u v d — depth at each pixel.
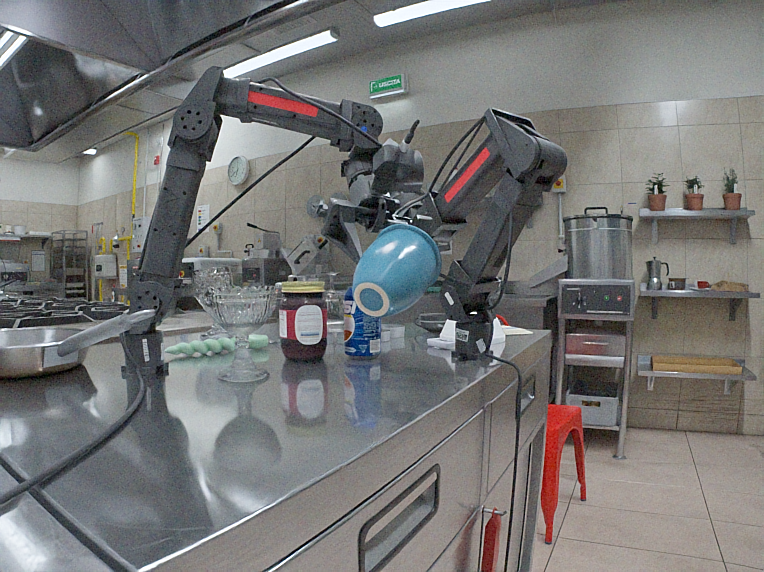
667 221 2.640
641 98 2.680
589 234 2.380
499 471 0.733
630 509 1.730
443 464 0.512
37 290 5.519
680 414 2.607
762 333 2.335
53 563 0.182
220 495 0.278
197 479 0.299
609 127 2.801
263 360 0.755
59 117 2.901
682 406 2.602
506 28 3.132
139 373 0.585
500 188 0.691
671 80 2.563
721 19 2.357
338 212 0.600
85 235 6.463
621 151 2.771
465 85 3.327
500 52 3.170
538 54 3.025
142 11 1.941
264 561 0.261
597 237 2.355
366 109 0.671
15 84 2.673
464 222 0.833
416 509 0.478
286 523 0.281
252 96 0.642
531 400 0.931
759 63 2.266
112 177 5.999
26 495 0.242
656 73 2.611
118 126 3.805
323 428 0.421
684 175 2.565
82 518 0.227
